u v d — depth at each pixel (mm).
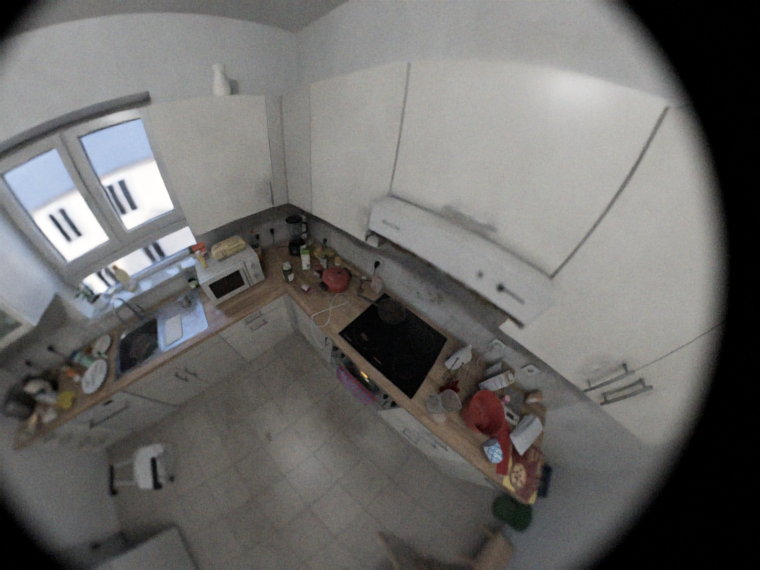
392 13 330
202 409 1203
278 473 892
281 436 1135
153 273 1101
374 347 955
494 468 371
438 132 355
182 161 604
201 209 804
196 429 1049
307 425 1226
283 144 914
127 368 732
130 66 301
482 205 363
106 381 568
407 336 1000
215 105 550
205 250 1110
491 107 225
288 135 842
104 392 517
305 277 1396
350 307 1183
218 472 815
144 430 886
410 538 457
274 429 1177
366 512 661
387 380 807
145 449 688
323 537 520
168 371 870
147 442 816
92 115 345
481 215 377
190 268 1181
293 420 1253
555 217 222
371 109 454
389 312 1137
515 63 132
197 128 564
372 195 651
